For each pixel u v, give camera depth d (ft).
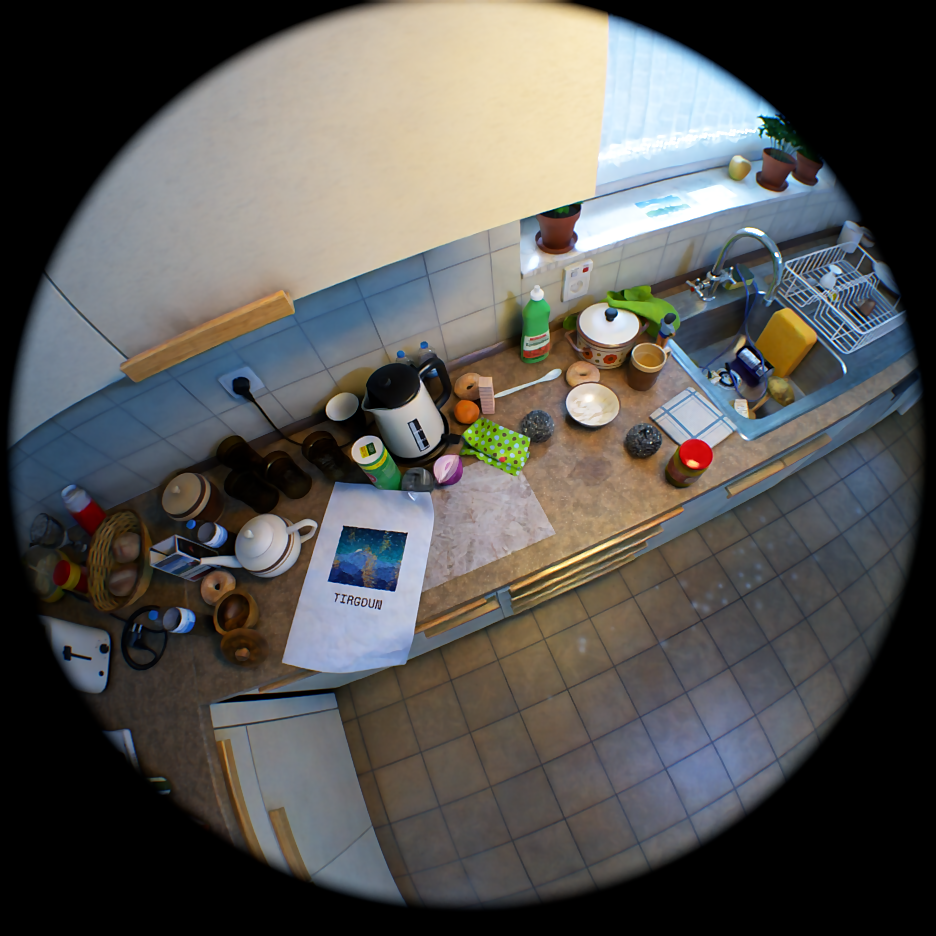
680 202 3.383
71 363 1.259
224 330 1.346
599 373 3.367
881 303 3.505
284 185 1.135
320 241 1.327
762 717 4.243
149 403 2.742
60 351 1.202
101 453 2.890
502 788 4.298
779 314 3.479
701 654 4.717
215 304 1.351
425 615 2.656
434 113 1.124
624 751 4.327
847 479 5.485
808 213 3.715
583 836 3.930
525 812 4.142
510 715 4.683
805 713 4.146
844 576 4.848
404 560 2.844
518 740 4.536
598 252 3.209
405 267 2.716
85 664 2.410
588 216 3.397
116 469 3.088
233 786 2.355
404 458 3.154
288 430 3.495
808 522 5.286
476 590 2.695
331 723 4.302
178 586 2.949
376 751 4.635
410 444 2.985
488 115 1.181
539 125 1.260
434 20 0.899
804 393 3.699
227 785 2.352
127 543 3.012
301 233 1.279
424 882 3.828
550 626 5.131
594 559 3.329
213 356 2.673
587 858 3.792
